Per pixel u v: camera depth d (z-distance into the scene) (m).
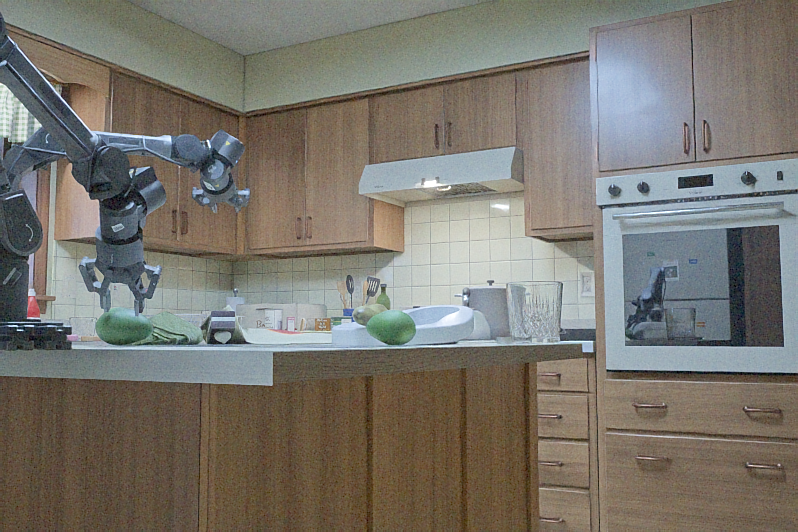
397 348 1.188
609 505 2.903
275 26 3.863
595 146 3.038
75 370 1.089
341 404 1.273
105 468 1.091
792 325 2.630
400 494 1.427
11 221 1.077
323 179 3.994
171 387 1.043
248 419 1.073
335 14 3.720
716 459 2.738
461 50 3.621
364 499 1.321
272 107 4.156
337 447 1.258
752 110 2.765
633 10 3.249
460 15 3.637
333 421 1.251
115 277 1.359
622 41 3.007
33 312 3.374
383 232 3.917
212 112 4.079
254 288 4.557
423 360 1.260
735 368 2.705
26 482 1.169
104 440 1.096
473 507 1.672
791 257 2.647
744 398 2.710
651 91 2.940
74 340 3.191
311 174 4.033
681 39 2.901
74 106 3.588
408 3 3.598
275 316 3.753
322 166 4.003
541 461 3.038
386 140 3.830
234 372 0.952
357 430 1.311
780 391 2.658
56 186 3.608
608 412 2.930
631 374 2.910
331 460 1.241
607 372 2.953
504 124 3.535
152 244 3.896
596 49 3.055
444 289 3.966
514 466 1.920
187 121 3.918
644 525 2.838
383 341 1.499
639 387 2.882
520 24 3.488
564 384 3.018
